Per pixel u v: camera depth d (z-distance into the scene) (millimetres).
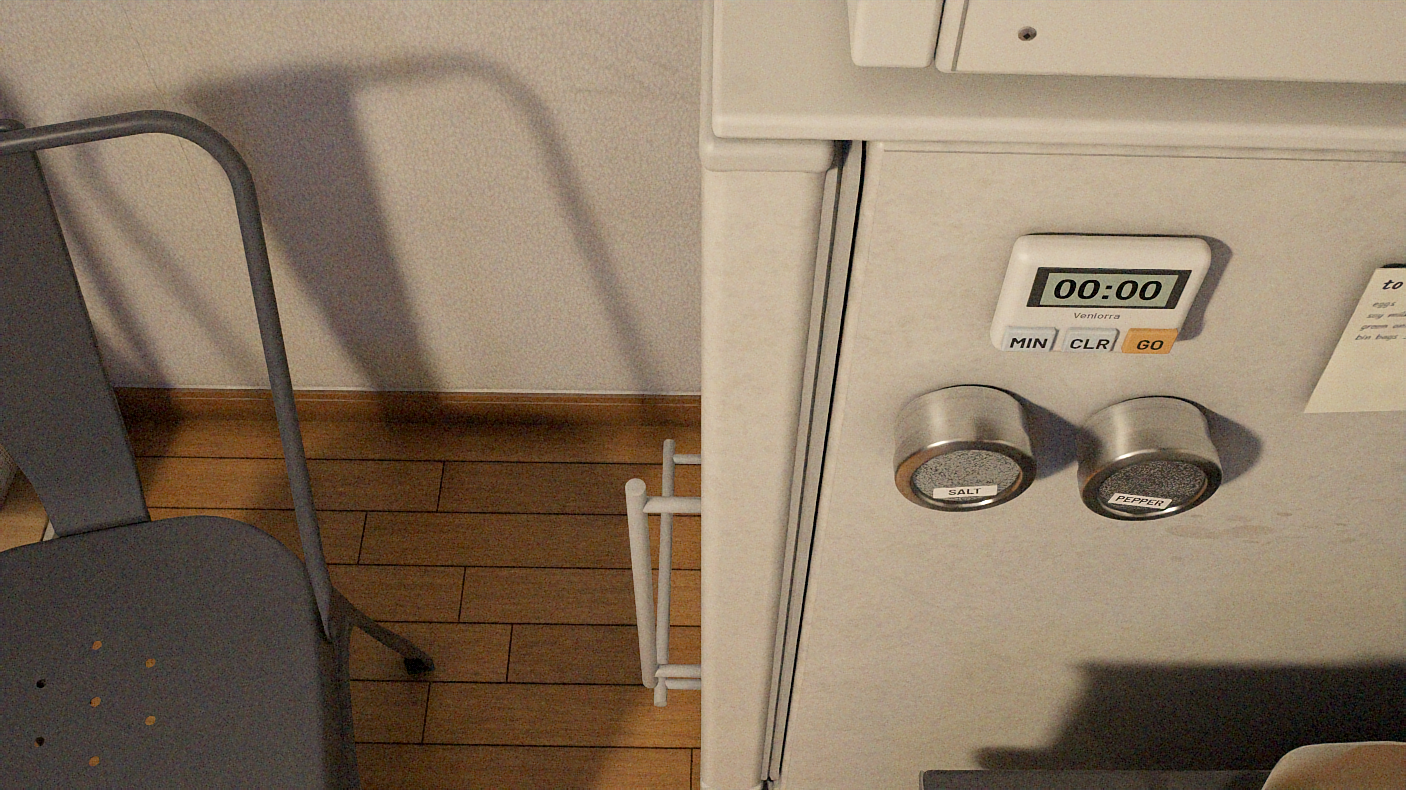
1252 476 702
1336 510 730
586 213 1485
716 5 538
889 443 679
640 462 1780
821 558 780
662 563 1296
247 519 1724
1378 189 526
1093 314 565
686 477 1768
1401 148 507
